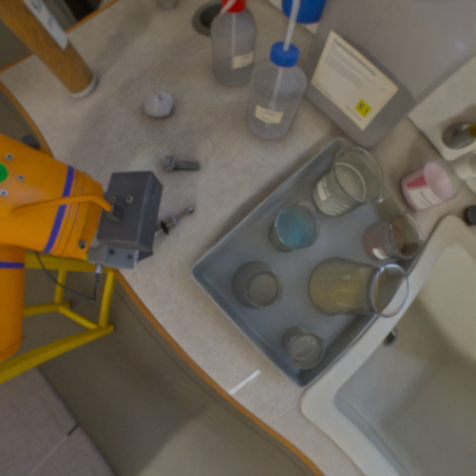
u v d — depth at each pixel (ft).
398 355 1.998
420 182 1.002
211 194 1.166
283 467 3.385
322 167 1.187
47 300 3.729
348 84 0.919
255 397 1.035
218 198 1.164
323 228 1.143
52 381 3.498
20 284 0.749
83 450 3.189
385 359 1.995
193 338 1.073
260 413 1.021
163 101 1.111
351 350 1.041
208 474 3.337
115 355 3.653
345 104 1.042
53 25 0.907
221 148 1.201
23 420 2.909
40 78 1.271
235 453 3.417
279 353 1.058
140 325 3.754
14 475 2.591
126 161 1.183
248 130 1.219
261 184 1.179
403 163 1.228
